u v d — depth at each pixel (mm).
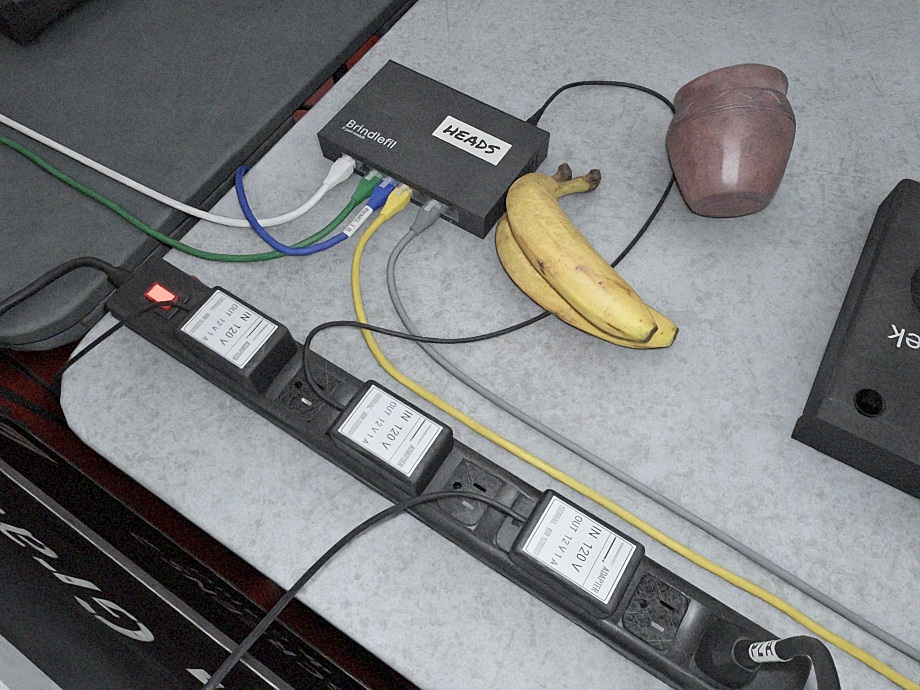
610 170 552
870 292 449
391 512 355
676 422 453
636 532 421
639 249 516
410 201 539
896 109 579
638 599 374
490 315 492
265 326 417
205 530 428
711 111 472
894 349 429
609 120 576
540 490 433
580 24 631
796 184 543
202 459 445
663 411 457
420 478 375
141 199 543
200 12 645
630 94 590
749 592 402
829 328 484
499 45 620
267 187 548
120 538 669
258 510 429
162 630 428
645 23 631
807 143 563
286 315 493
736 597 403
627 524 423
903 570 409
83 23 639
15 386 1275
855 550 414
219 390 467
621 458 442
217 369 434
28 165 561
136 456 446
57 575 380
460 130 537
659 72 602
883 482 433
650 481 435
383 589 407
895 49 612
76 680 259
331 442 417
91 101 593
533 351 478
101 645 319
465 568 412
